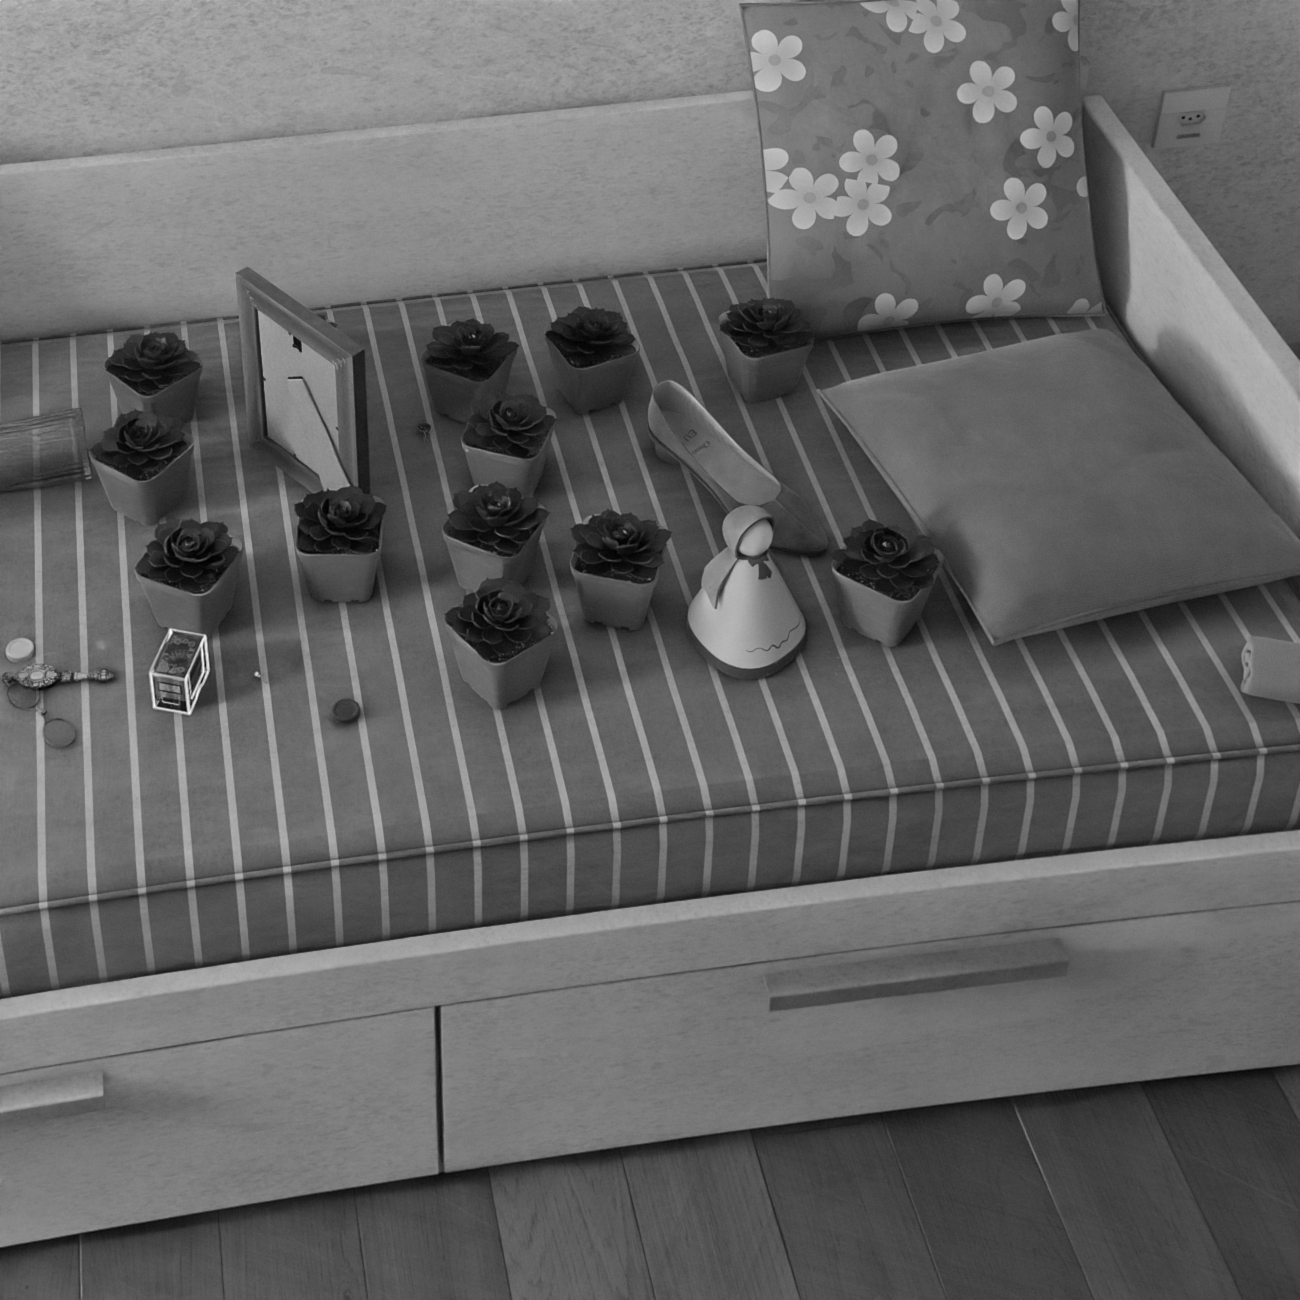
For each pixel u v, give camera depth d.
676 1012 2.330
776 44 2.700
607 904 2.263
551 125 2.767
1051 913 2.320
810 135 2.686
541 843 2.204
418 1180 2.451
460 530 2.382
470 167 2.785
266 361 2.524
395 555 2.476
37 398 2.710
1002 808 2.261
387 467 2.590
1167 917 2.349
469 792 2.224
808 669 2.339
